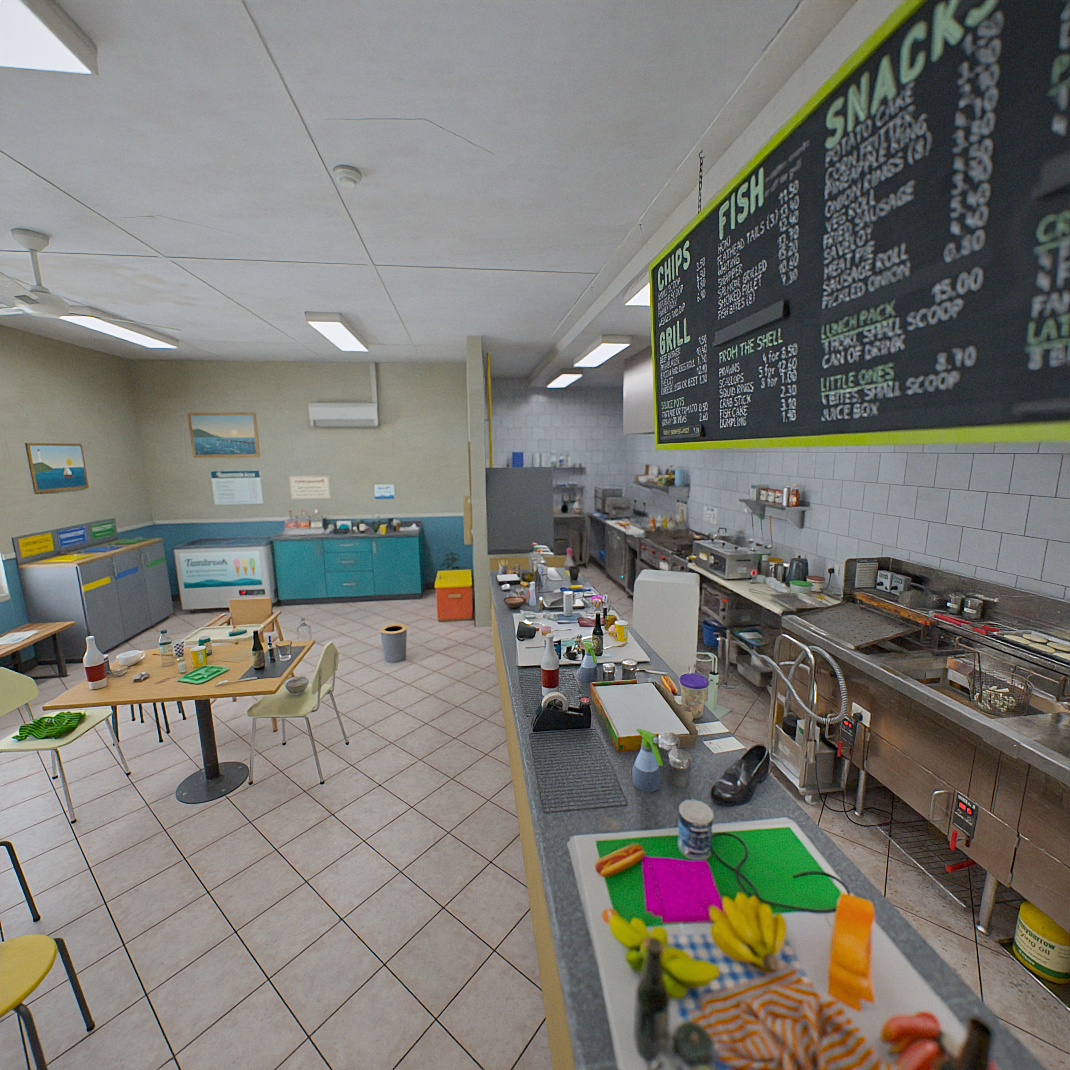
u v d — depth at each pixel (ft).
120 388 19.319
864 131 3.642
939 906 6.983
